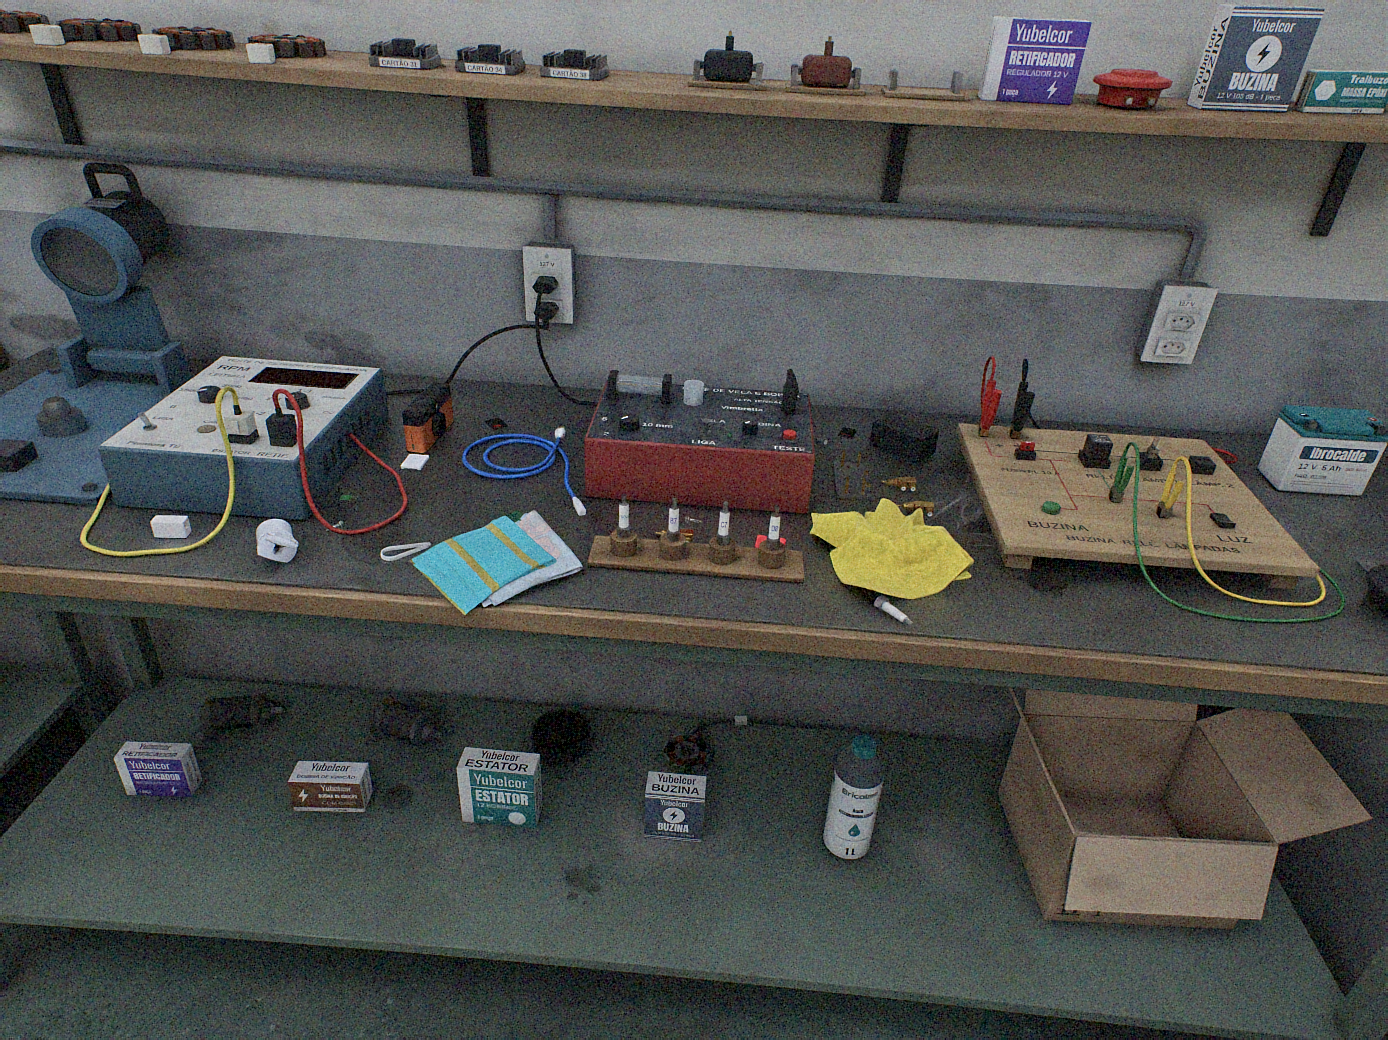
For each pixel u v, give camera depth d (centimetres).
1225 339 145.8
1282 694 103.1
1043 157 134.1
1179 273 141.2
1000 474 128.5
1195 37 125.5
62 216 130.8
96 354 143.7
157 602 108.0
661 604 106.4
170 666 197.8
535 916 148.7
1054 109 115.5
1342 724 159.6
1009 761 169.4
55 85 138.4
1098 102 122.2
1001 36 116.6
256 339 157.6
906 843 164.1
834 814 156.2
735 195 138.1
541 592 107.4
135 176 139.0
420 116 137.3
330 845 158.6
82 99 140.0
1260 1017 141.0
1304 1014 141.9
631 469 123.0
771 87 123.3
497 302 151.1
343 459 127.1
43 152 142.7
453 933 145.7
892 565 113.2
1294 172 133.1
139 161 142.3
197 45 125.2
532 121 136.5
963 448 137.4
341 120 138.5
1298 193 134.5
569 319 147.2
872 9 126.2
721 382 155.4
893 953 146.2
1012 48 117.1
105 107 140.3
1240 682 102.7
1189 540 112.2
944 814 170.0
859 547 114.1
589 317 151.2
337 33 132.6
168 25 133.9
